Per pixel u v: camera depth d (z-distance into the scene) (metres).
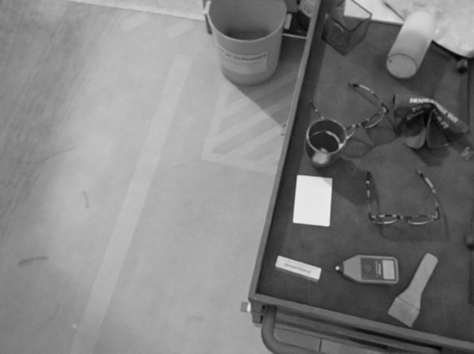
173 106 1.889
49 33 2.045
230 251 1.655
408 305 0.727
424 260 0.754
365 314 0.729
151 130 1.847
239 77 1.859
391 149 0.840
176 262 1.641
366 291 0.743
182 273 1.626
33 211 1.721
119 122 1.862
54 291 1.607
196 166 1.786
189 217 1.706
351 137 0.850
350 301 0.737
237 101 1.896
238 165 1.786
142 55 1.988
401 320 0.724
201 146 1.819
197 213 1.712
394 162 0.830
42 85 1.936
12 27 2.062
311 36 0.896
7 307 1.587
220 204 1.725
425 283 0.740
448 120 0.794
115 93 1.915
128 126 1.855
